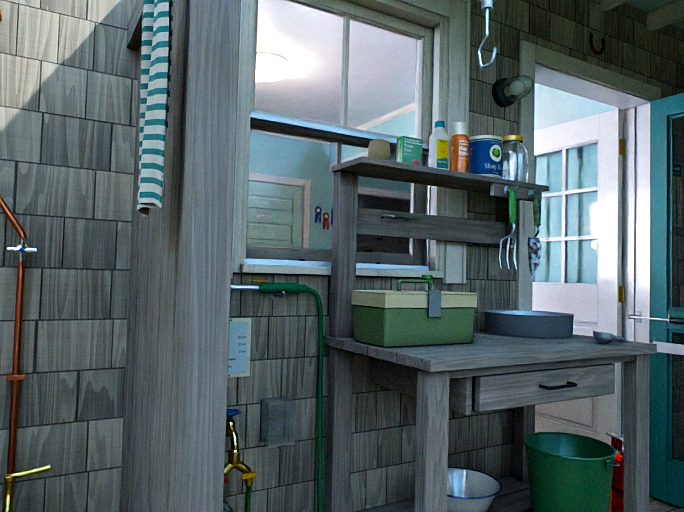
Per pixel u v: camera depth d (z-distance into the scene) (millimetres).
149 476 1126
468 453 2113
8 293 1353
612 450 1775
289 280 1743
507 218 2156
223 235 841
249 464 1660
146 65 950
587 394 1630
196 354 816
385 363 1745
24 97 1380
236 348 1641
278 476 1708
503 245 2237
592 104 3173
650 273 2745
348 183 1758
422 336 1555
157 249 1159
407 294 1528
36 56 1396
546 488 1721
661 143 2728
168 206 1083
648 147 2820
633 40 2739
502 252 2233
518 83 2152
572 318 1929
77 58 1444
